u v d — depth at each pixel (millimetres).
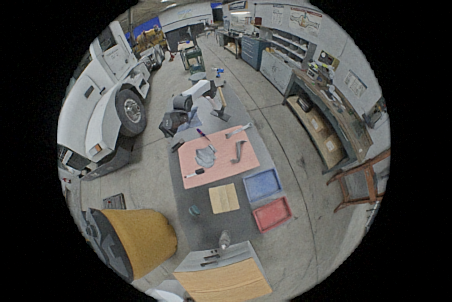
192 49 2202
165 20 7176
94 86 850
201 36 6547
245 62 3087
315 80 1201
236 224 618
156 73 3473
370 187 473
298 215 1227
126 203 1442
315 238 965
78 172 871
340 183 1195
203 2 6051
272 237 1142
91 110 892
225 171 780
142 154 1869
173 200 1486
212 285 405
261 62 2325
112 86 1199
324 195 1269
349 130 781
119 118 1304
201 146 877
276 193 651
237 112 998
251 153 822
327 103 989
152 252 640
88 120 844
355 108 833
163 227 1115
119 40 916
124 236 492
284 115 1999
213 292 353
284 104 2096
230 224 621
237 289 368
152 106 2458
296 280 583
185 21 8580
